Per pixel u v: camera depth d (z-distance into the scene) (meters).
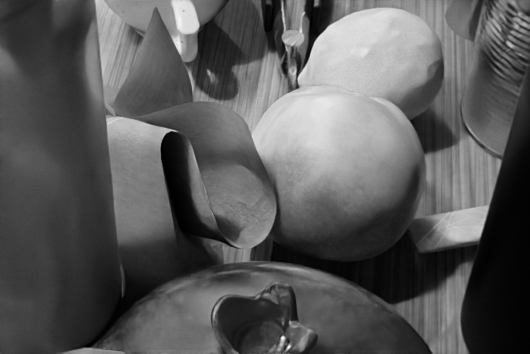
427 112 0.600
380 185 0.480
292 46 0.596
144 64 0.527
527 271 0.427
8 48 0.326
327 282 0.386
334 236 0.486
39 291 0.402
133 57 0.624
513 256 0.430
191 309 0.371
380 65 0.548
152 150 0.463
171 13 0.589
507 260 0.435
